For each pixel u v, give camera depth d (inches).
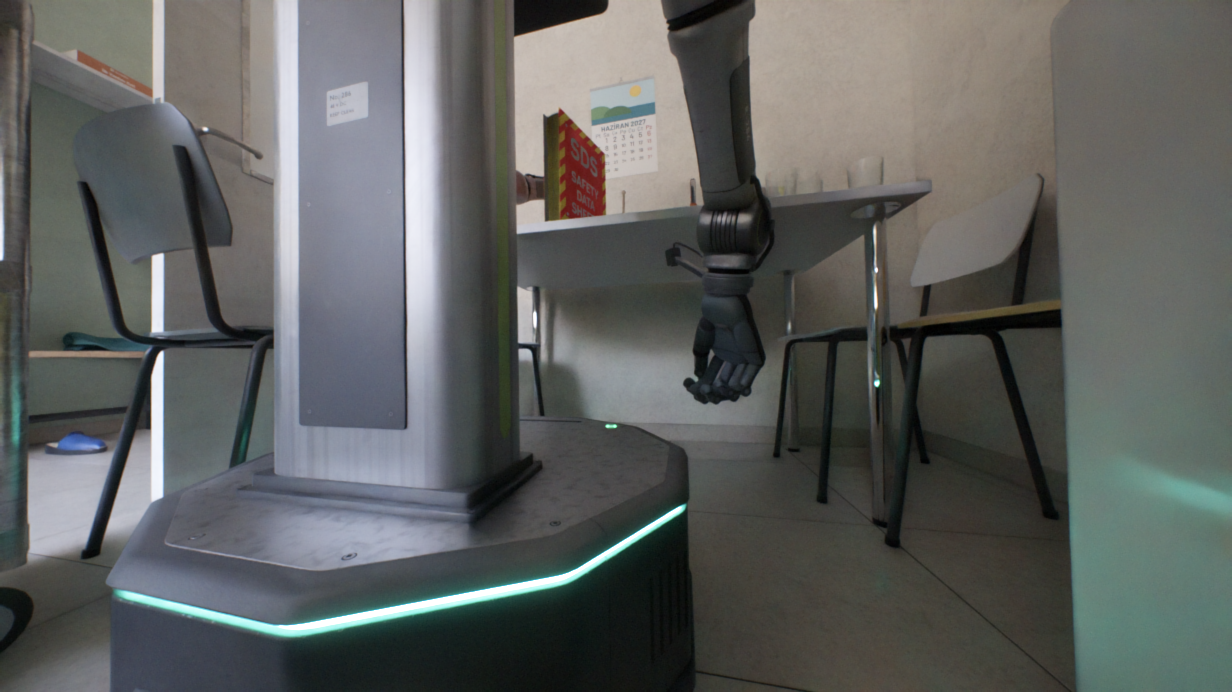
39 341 68.77
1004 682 15.94
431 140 11.60
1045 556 25.51
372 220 12.03
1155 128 7.42
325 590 7.82
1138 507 7.82
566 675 9.03
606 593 10.06
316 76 12.72
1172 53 7.14
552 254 43.25
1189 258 6.97
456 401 11.54
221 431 41.12
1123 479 8.08
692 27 11.76
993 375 41.75
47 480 46.28
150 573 8.67
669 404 62.17
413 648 8.07
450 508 11.01
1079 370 8.91
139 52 82.59
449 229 11.58
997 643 18.05
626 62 64.66
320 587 7.87
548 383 67.31
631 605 10.85
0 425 17.79
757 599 21.58
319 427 12.61
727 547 27.43
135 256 27.39
